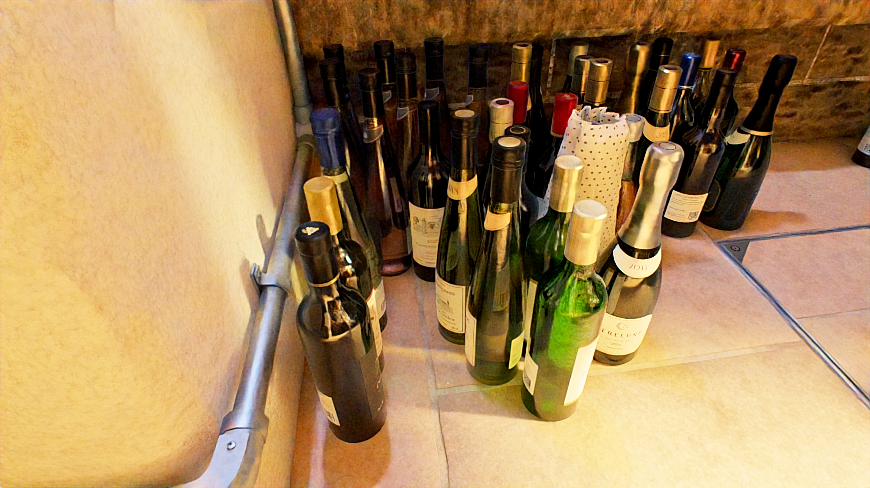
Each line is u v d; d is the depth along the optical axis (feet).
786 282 2.462
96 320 0.755
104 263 0.772
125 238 0.835
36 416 0.829
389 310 2.389
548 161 2.179
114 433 0.895
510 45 2.964
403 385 2.029
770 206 3.034
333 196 1.513
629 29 2.556
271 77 2.060
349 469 1.739
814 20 2.645
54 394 0.798
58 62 0.694
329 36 2.384
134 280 0.851
